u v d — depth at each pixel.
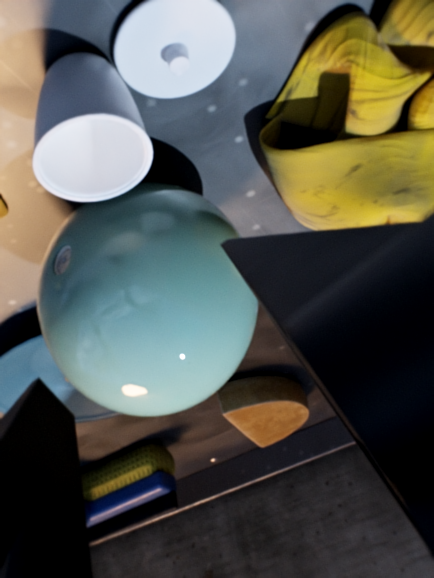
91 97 0.288
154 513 0.719
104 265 0.328
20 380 0.544
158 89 0.334
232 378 0.655
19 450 0.109
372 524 0.765
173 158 0.387
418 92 0.354
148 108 0.352
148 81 0.328
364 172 0.362
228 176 0.410
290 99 0.366
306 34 0.335
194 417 0.715
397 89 0.332
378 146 0.361
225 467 0.853
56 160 0.320
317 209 0.378
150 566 0.874
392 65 0.328
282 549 0.803
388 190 0.362
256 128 0.382
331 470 0.807
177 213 0.342
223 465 0.856
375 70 0.326
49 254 0.354
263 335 0.594
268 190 0.430
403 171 0.366
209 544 0.847
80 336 0.334
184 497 0.866
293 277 0.081
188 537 0.863
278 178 0.376
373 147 0.360
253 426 0.685
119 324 0.325
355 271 0.053
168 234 0.333
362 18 0.324
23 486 0.105
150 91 0.335
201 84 0.338
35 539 0.106
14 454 0.107
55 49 0.311
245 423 0.673
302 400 0.677
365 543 0.762
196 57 0.322
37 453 0.113
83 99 0.287
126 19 0.300
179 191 0.360
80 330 0.333
